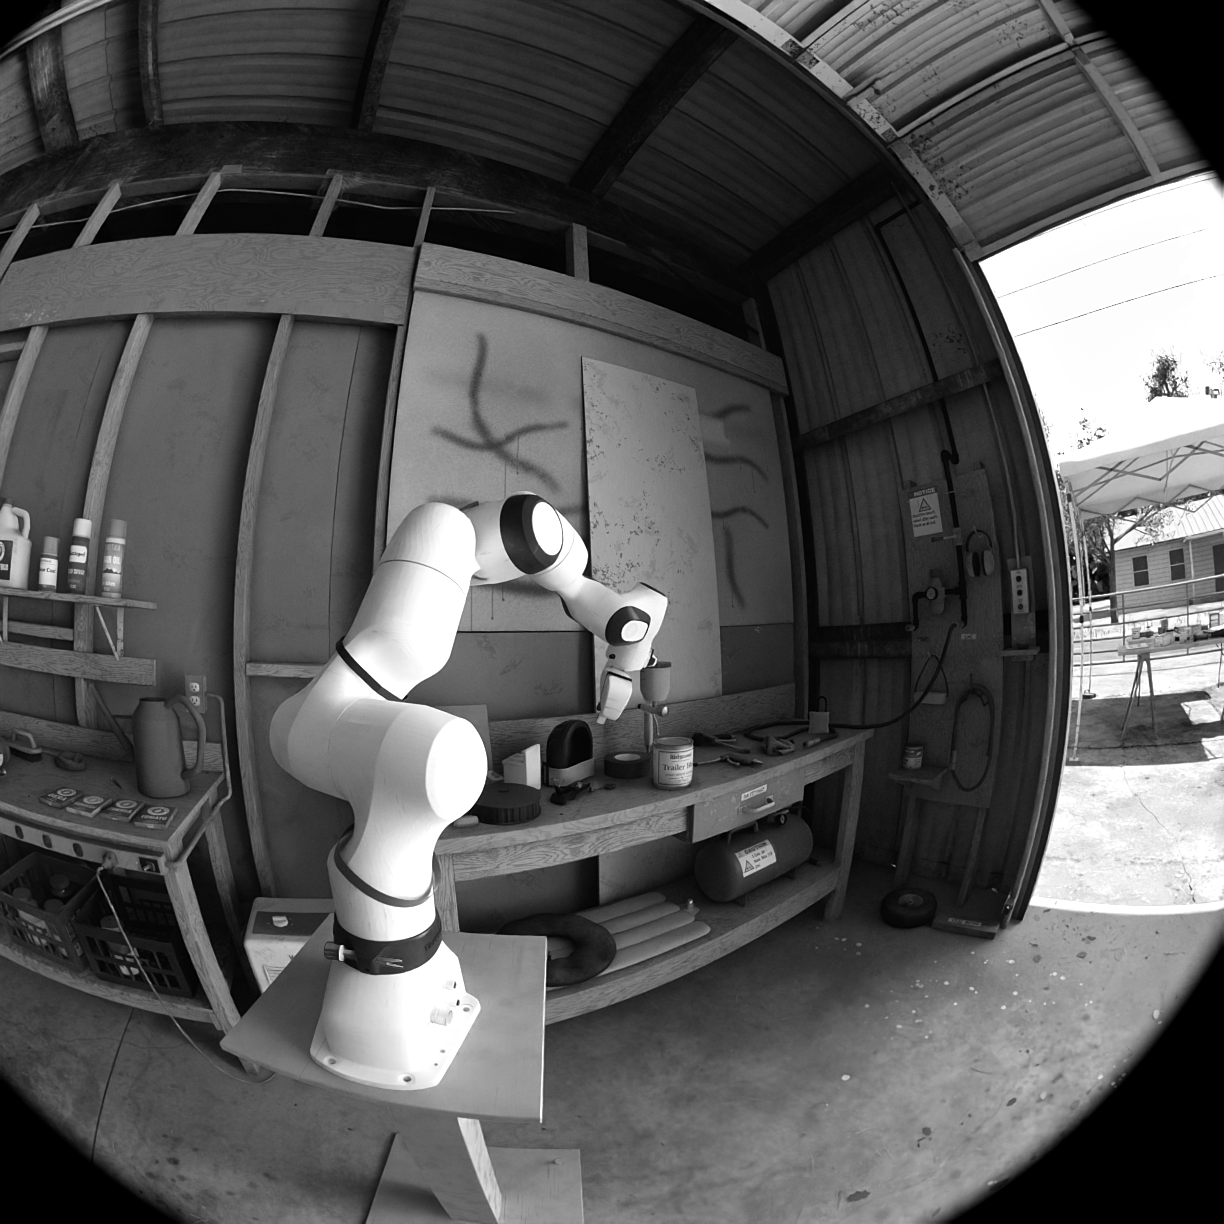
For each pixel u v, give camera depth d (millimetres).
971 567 1345
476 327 1624
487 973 451
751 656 1990
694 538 1879
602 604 930
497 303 1660
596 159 2025
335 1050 254
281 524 1359
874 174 1666
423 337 1532
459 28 1164
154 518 1161
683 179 2103
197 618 1201
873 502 2054
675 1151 455
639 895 1460
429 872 402
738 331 2960
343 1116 500
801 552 2251
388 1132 484
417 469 1475
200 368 1259
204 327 1267
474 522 600
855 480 2155
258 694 1261
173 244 1113
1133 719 1941
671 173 2072
